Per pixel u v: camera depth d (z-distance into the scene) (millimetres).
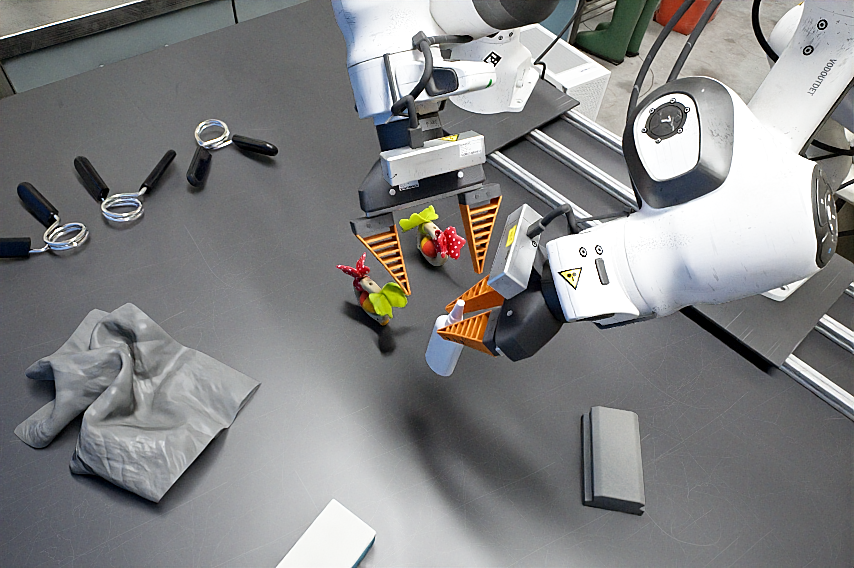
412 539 699
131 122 1167
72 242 926
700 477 769
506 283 500
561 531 715
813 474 781
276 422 783
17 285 899
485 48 1123
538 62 1327
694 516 736
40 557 663
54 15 1309
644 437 801
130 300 894
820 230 399
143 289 909
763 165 422
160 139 1139
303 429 779
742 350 903
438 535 704
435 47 547
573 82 2134
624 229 477
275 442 765
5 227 973
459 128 1174
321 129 1189
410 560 684
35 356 824
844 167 795
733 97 449
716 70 3096
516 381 844
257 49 1365
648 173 456
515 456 773
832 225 420
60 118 1162
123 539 680
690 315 940
